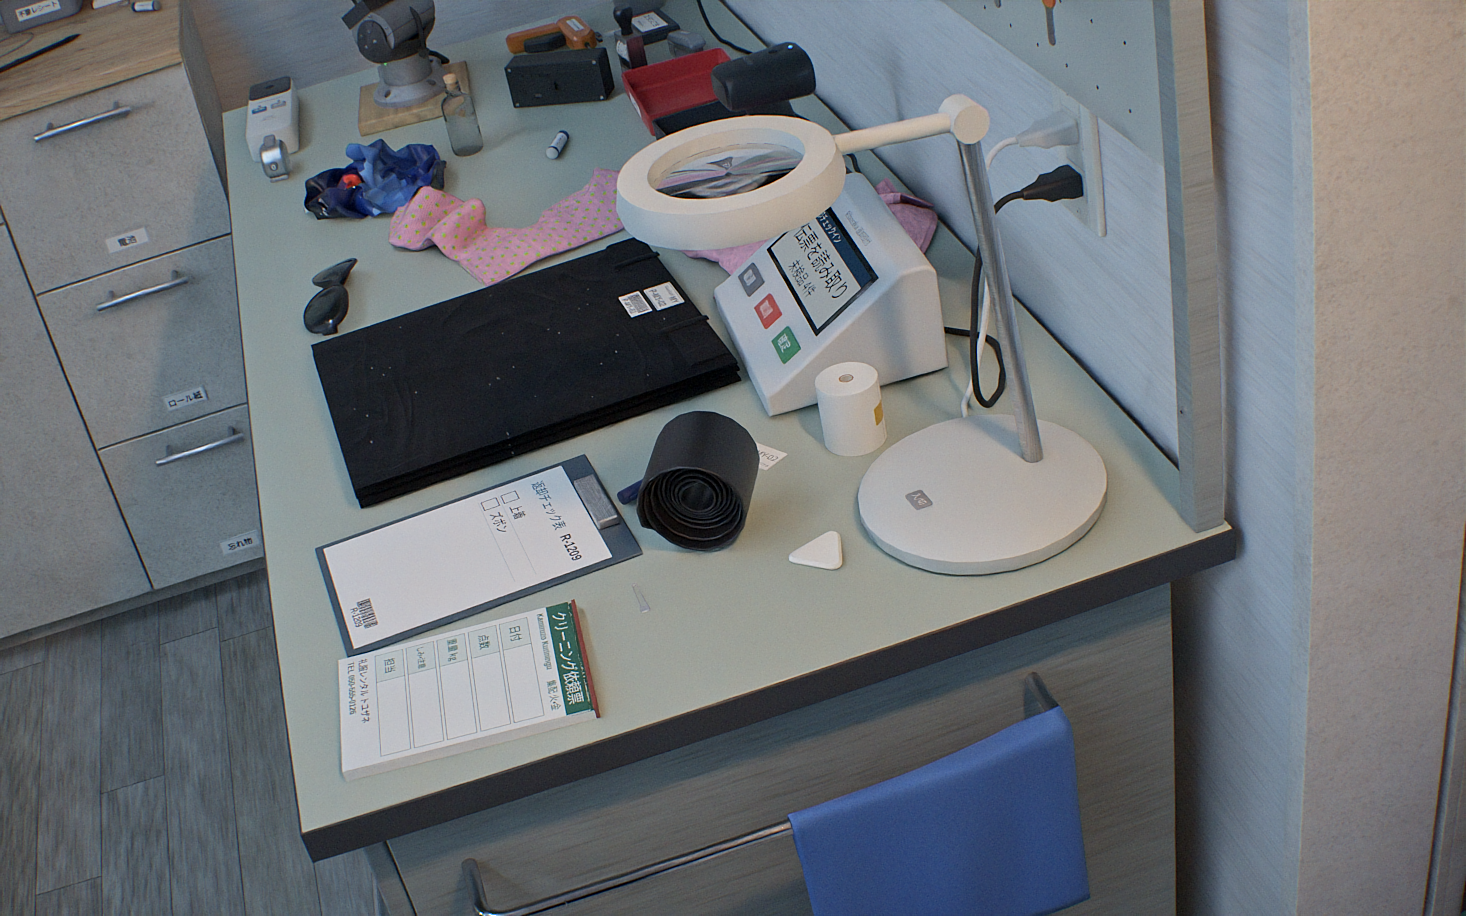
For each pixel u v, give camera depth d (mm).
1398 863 1439
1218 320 1239
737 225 1141
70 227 2574
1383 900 1460
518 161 2147
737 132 1243
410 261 1971
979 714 1396
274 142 2226
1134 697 1435
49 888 2451
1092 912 1559
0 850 2536
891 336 1548
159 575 2909
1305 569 1240
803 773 1376
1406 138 1068
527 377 1654
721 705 1279
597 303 1744
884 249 1558
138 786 2609
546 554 1459
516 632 1370
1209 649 1482
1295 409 1184
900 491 1408
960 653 1316
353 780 1275
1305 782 1346
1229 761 1506
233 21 2953
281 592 1487
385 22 2257
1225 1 1112
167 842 2495
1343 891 1435
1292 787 1369
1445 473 1222
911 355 1562
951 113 1233
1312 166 1060
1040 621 1322
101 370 2702
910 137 1229
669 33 2330
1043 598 1312
